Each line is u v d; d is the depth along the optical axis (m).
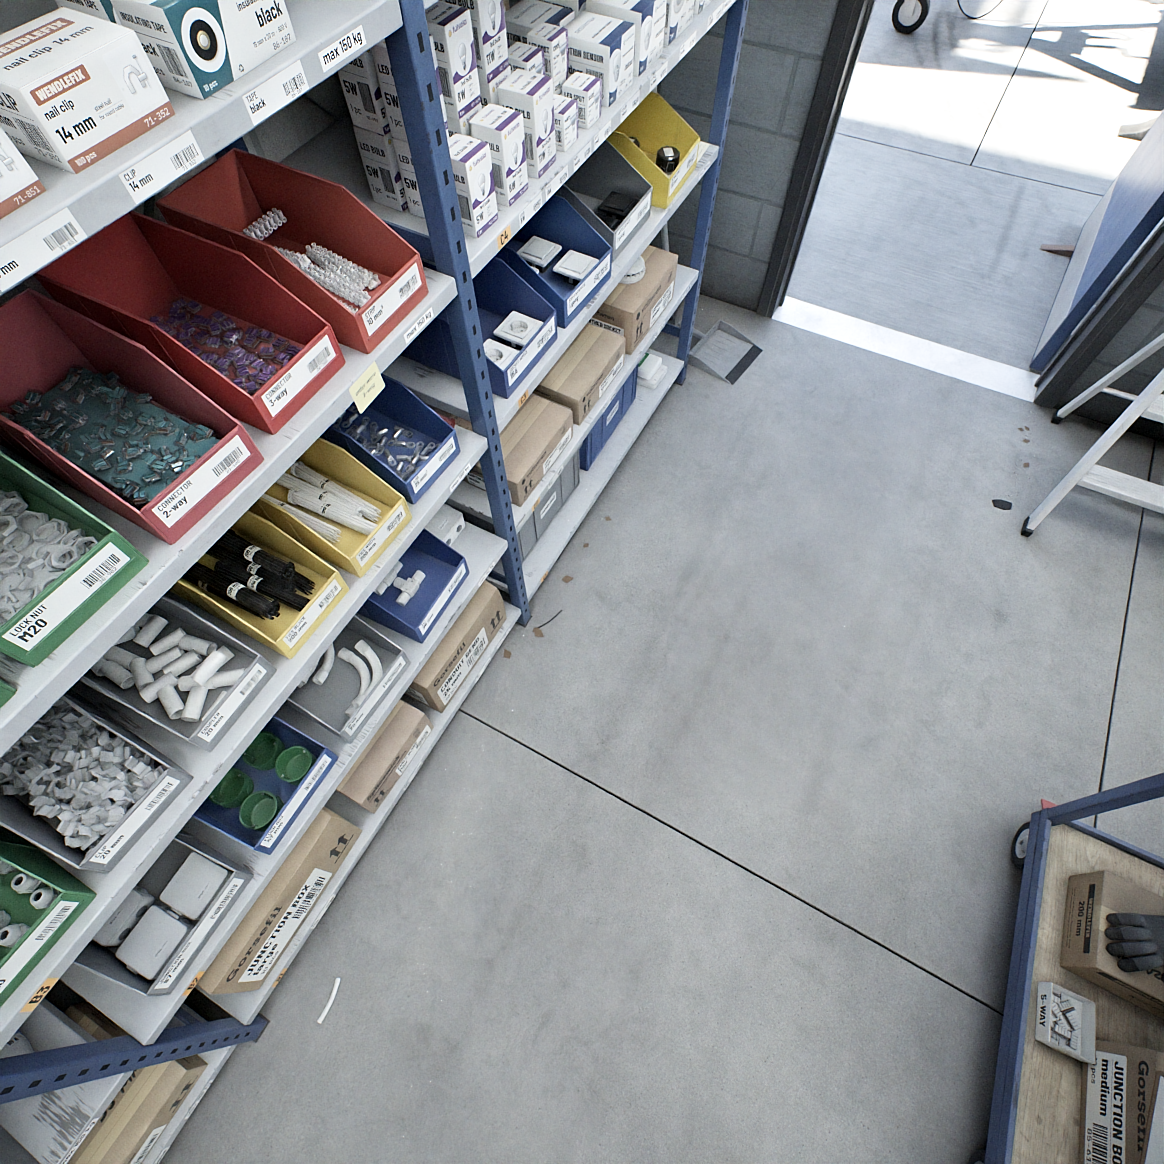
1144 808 1.809
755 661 2.025
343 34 0.688
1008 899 1.699
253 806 1.326
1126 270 2.164
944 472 2.387
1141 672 2.002
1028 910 1.507
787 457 2.428
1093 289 2.324
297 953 1.648
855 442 2.461
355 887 1.719
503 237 1.090
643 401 2.411
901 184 3.281
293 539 1.079
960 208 3.176
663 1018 1.575
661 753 1.886
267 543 1.174
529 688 1.986
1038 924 1.473
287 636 1.053
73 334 0.842
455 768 1.869
